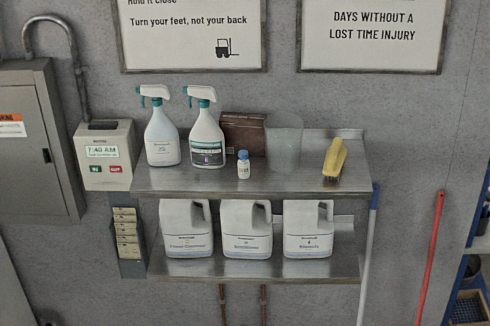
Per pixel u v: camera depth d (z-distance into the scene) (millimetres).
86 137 1790
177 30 1680
